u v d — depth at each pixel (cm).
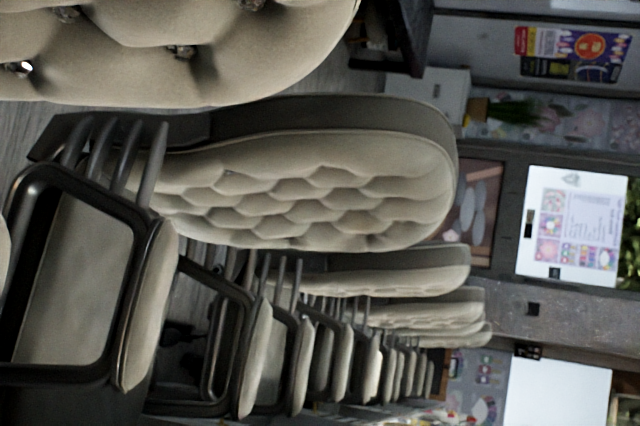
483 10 483.3
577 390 537.4
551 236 561.2
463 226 575.7
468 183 581.1
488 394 549.1
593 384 536.1
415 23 422.1
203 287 305.2
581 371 539.3
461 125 550.5
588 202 560.4
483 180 579.2
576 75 554.5
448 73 557.3
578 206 561.3
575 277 552.2
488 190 577.0
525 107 555.1
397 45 500.5
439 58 568.3
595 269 550.5
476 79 590.6
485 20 496.0
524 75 571.0
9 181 184.1
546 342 533.6
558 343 527.6
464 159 585.3
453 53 555.1
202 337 213.5
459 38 529.0
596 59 522.8
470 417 498.2
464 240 573.5
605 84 561.1
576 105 575.7
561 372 541.9
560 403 538.1
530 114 581.6
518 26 495.7
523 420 540.9
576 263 553.9
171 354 284.5
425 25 458.5
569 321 528.6
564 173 567.9
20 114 184.8
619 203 555.8
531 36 506.3
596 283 548.5
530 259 561.1
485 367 553.0
